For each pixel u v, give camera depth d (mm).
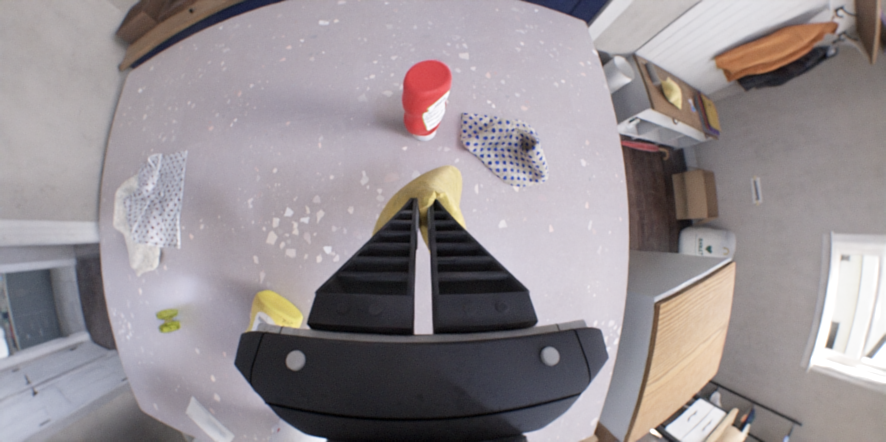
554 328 71
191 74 298
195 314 325
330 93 351
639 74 835
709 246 1094
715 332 515
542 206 401
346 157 360
